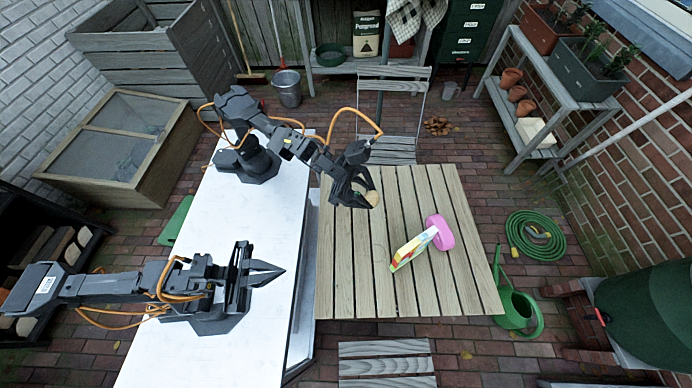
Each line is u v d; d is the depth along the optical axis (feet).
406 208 2.980
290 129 1.697
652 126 3.759
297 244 2.791
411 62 7.332
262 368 2.163
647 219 3.812
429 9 2.303
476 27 6.188
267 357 2.207
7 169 4.475
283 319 2.373
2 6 4.379
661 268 2.766
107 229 5.254
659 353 2.706
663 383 3.581
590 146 4.766
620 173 4.214
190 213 3.062
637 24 3.877
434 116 7.145
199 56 6.434
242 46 7.472
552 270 4.701
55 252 4.404
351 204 1.785
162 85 6.299
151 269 1.624
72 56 5.480
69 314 4.546
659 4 3.903
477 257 2.625
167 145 5.845
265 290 2.526
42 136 4.973
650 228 3.771
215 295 2.262
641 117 3.908
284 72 7.364
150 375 2.160
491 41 7.793
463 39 6.448
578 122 5.031
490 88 6.727
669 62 3.462
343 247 2.732
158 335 2.331
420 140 6.699
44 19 4.976
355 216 2.941
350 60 7.503
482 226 5.247
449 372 3.892
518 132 5.741
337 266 2.617
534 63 4.991
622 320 2.974
